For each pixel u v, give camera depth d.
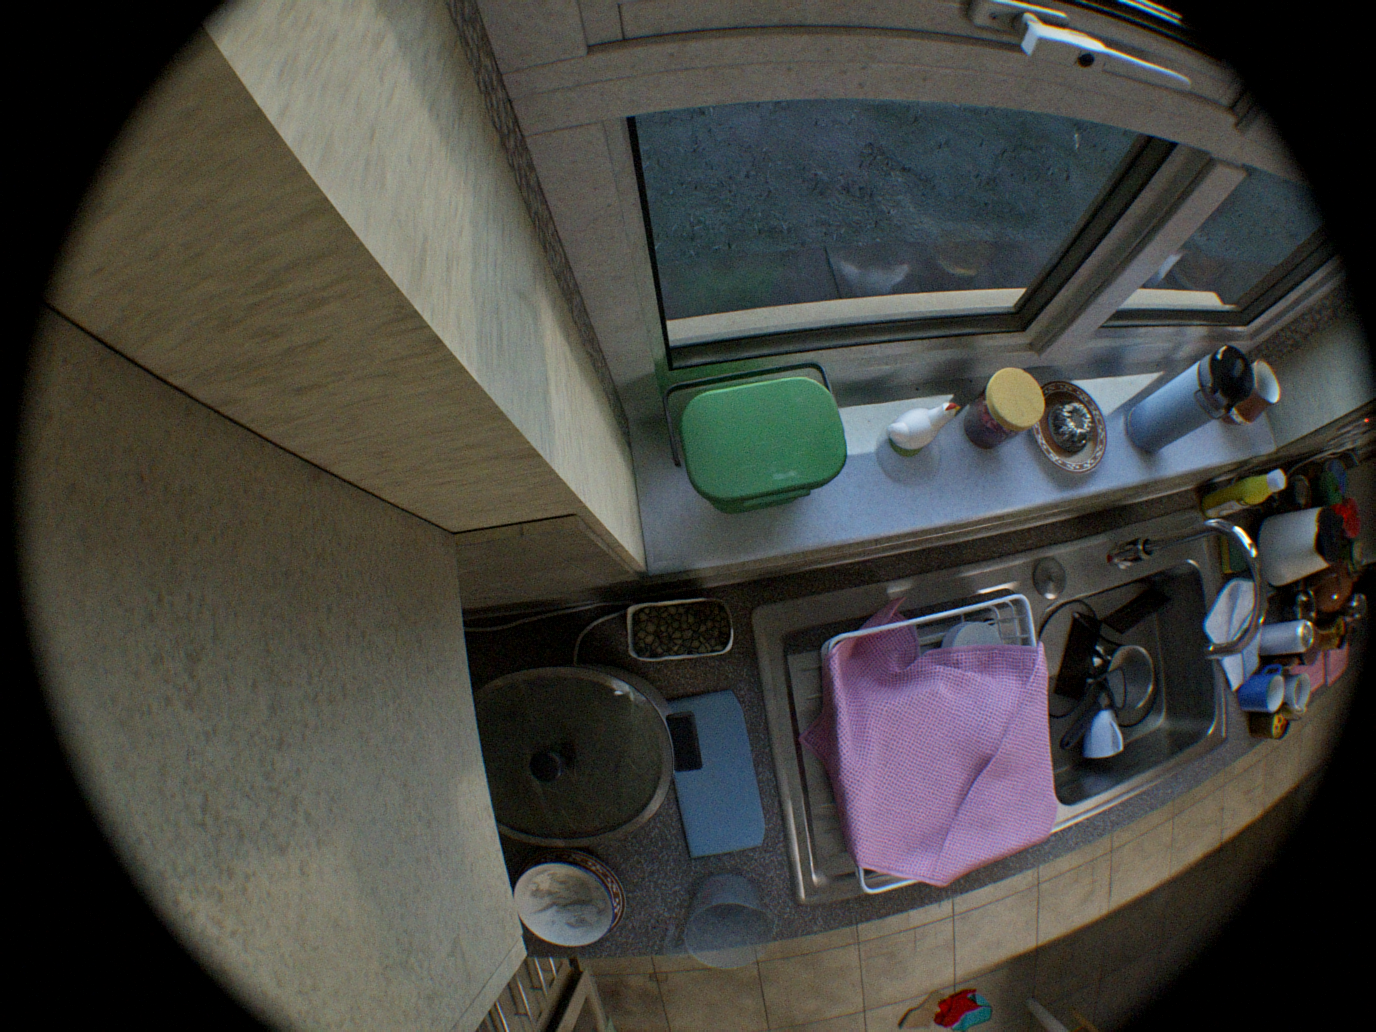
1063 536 0.943
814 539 0.775
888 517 0.779
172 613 0.139
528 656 0.925
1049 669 1.051
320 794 0.196
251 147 0.083
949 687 0.812
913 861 0.737
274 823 0.160
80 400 0.103
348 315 0.152
